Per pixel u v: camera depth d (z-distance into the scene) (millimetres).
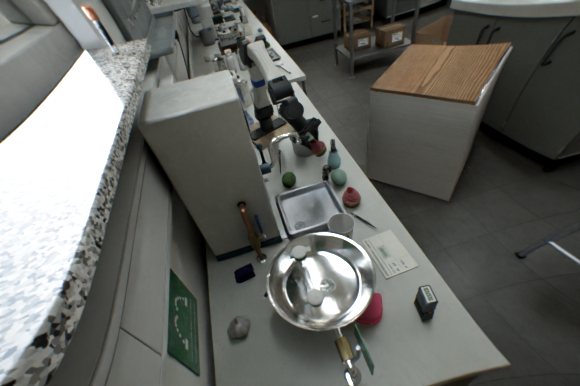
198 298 858
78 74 629
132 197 543
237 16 3361
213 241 904
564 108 1987
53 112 500
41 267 258
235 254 972
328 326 643
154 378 425
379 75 3757
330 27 4850
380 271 863
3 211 322
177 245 822
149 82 954
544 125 2095
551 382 1398
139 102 850
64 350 228
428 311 712
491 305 1605
